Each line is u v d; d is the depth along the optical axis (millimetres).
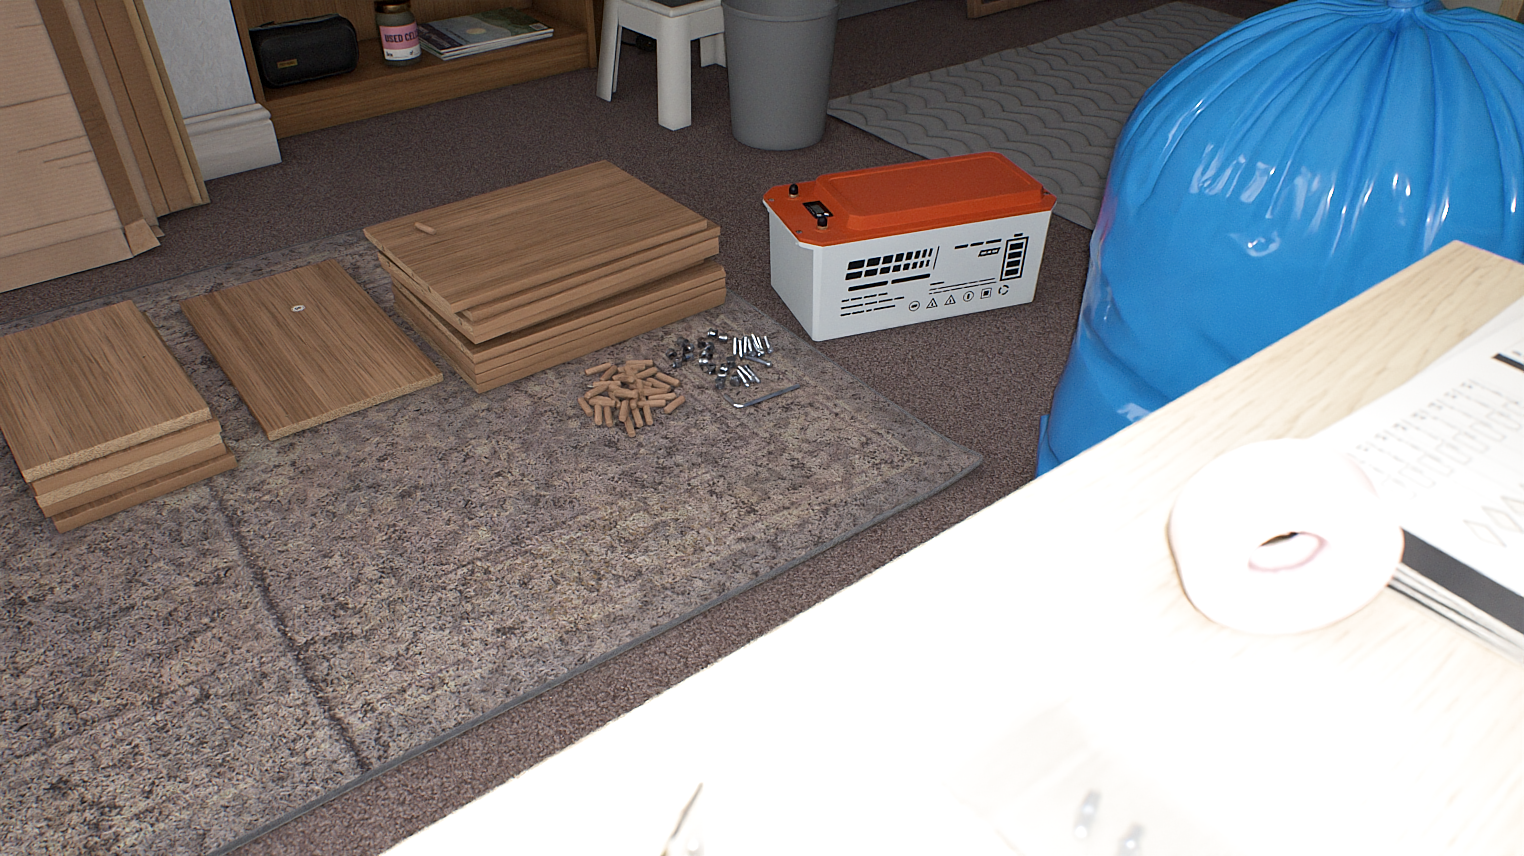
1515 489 463
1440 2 1149
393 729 1160
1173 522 408
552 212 1815
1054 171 2306
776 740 371
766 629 1287
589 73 2757
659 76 2450
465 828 343
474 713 1178
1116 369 1279
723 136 2447
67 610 1290
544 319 1689
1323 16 1091
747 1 2390
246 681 1209
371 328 1757
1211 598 401
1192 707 383
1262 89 1071
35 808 1082
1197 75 1137
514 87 2676
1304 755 368
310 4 2574
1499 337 559
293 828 1075
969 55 2889
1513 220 998
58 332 1597
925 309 1815
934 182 1806
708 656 1253
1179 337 1175
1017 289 1856
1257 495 374
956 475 1493
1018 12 3189
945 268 1779
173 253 1997
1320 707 384
